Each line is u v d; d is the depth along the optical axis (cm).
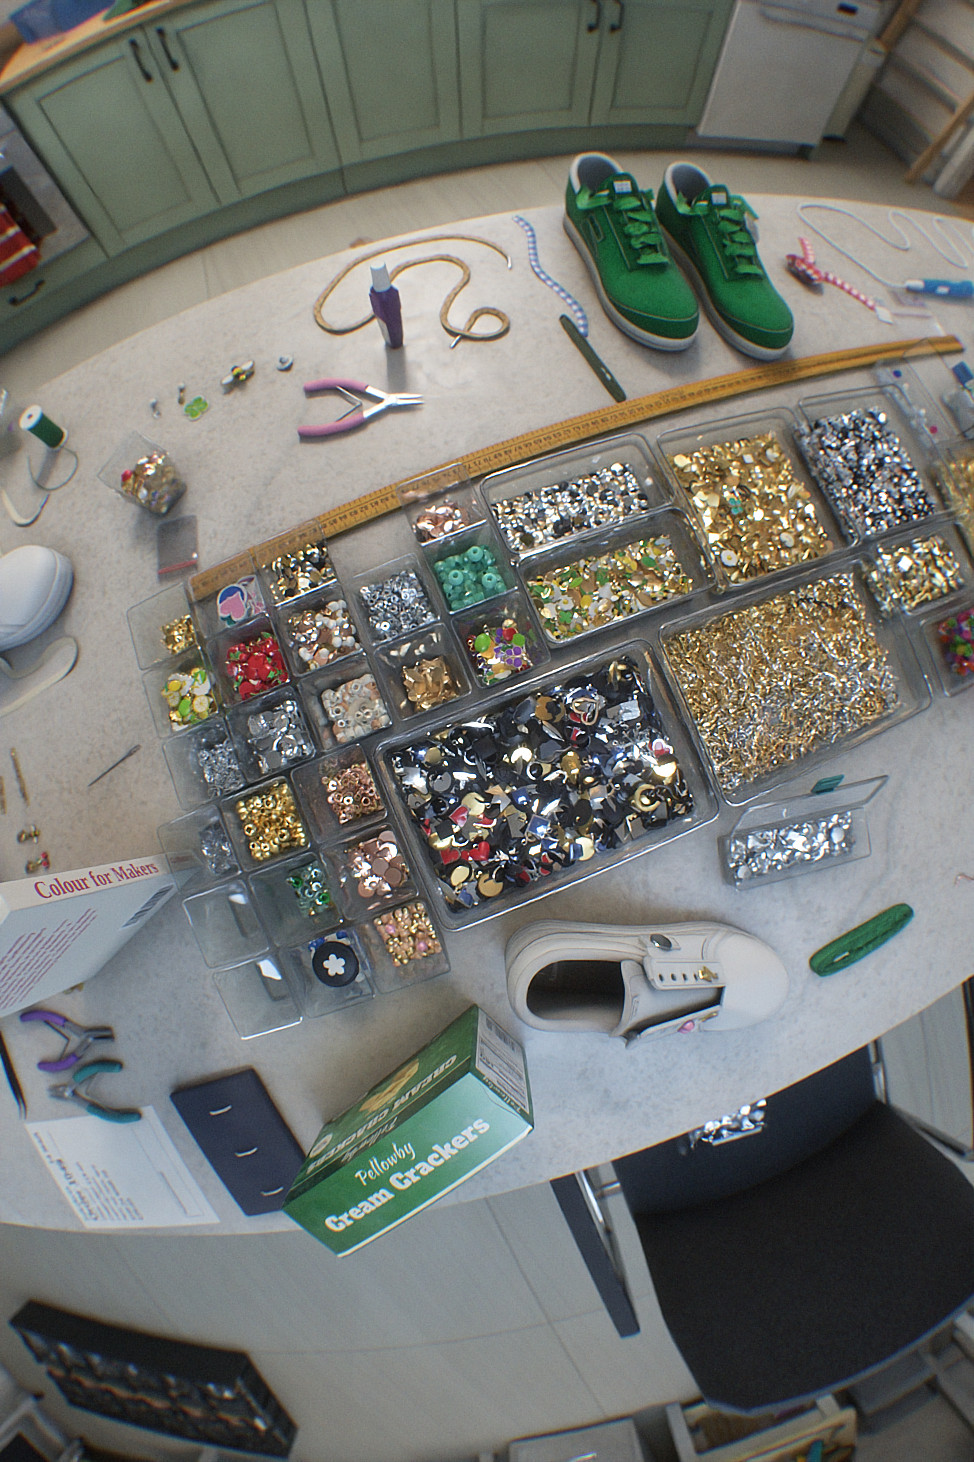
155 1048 44.0
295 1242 109.1
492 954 45.0
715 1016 38.4
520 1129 31.7
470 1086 32.1
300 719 43.1
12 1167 41.7
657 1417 97.9
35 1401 86.1
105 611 48.5
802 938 44.9
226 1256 108.0
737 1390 33.8
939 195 148.6
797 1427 71.7
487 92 111.8
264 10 65.8
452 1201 42.3
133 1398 85.0
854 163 149.9
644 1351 103.1
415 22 81.9
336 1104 43.5
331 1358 103.2
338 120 109.7
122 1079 43.5
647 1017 35.6
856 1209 54.7
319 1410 99.1
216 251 141.2
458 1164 31.5
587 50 98.5
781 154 148.6
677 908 45.3
